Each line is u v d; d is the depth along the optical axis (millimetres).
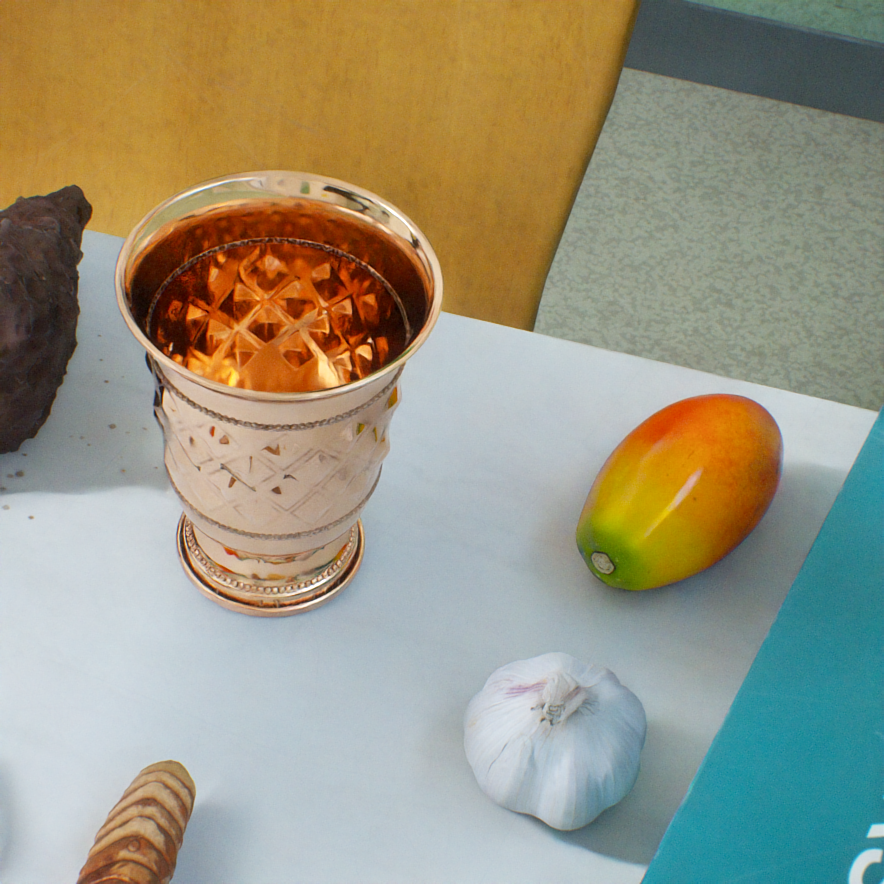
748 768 619
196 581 718
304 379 724
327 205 682
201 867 656
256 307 706
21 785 669
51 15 1164
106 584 720
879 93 2044
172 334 688
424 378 788
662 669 714
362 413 652
